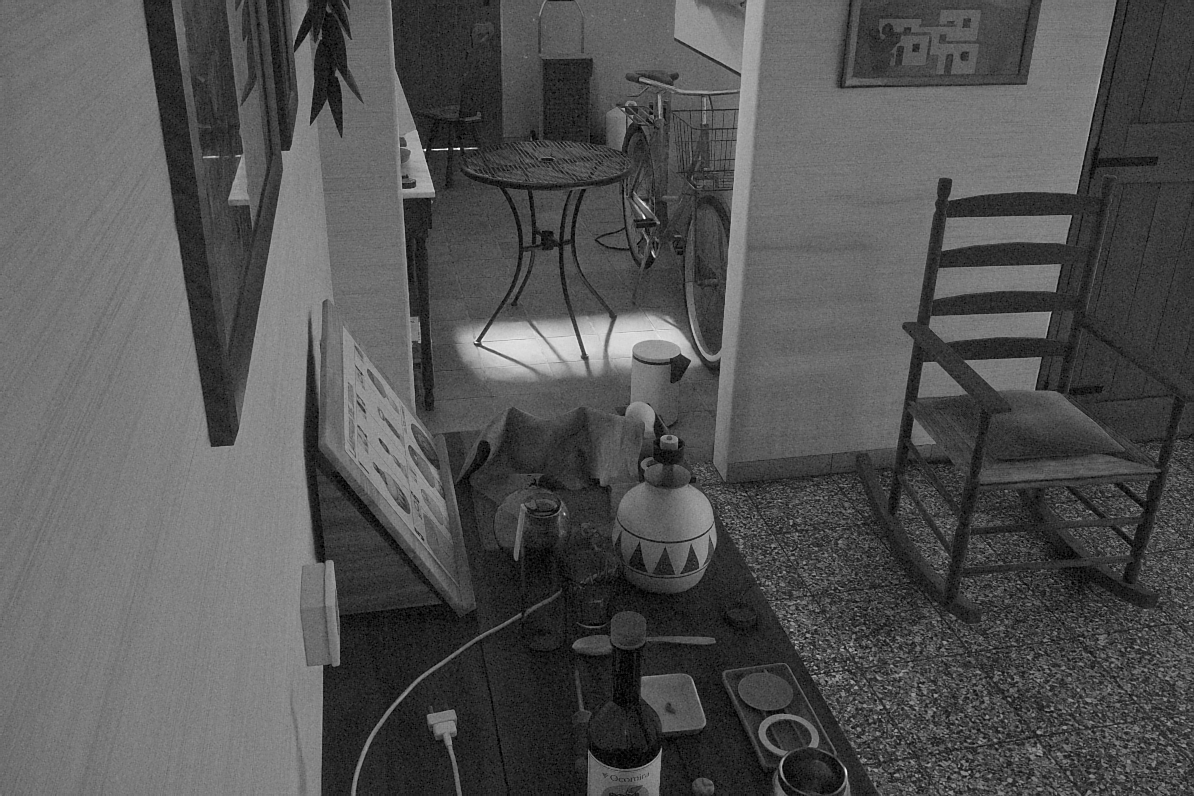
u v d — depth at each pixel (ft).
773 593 9.847
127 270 1.518
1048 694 8.693
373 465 4.969
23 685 0.966
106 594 1.275
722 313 15.927
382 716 4.470
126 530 1.399
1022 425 9.218
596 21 23.963
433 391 13.436
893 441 11.812
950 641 9.275
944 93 10.187
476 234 19.047
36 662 1.006
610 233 19.080
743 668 4.708
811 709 4.486
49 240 1.156
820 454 11.678
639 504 5.157
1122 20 10.243
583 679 4.696
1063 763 8.020
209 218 1.970
